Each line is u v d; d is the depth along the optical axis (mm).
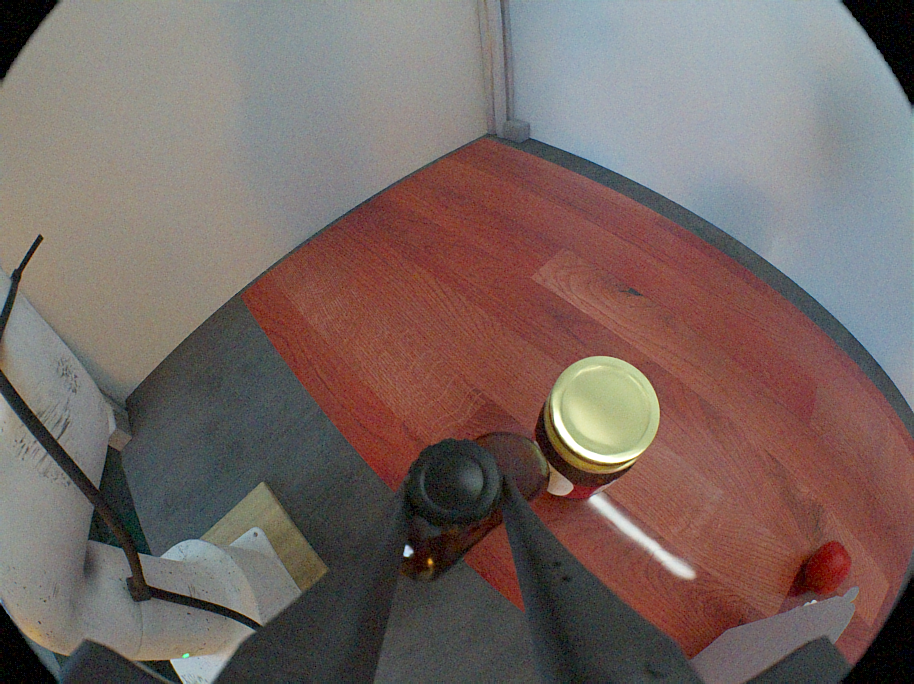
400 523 101
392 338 412
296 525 305
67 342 291
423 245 491
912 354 204
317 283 475
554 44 452
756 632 141
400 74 458
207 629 149
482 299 429
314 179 481
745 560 225
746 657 117
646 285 417
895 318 230
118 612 89
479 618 247
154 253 353
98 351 339
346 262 491
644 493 287
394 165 571
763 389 318
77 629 54
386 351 403
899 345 232
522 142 641
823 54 137
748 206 400
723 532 248
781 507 242
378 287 457
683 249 447
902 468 181
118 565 113
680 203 502
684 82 350
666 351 364
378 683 215
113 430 338
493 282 441
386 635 240
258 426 367
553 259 454
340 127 455
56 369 85
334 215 548
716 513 260
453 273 456
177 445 360
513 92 591
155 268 365
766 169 337
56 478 76
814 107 209
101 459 111
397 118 512
